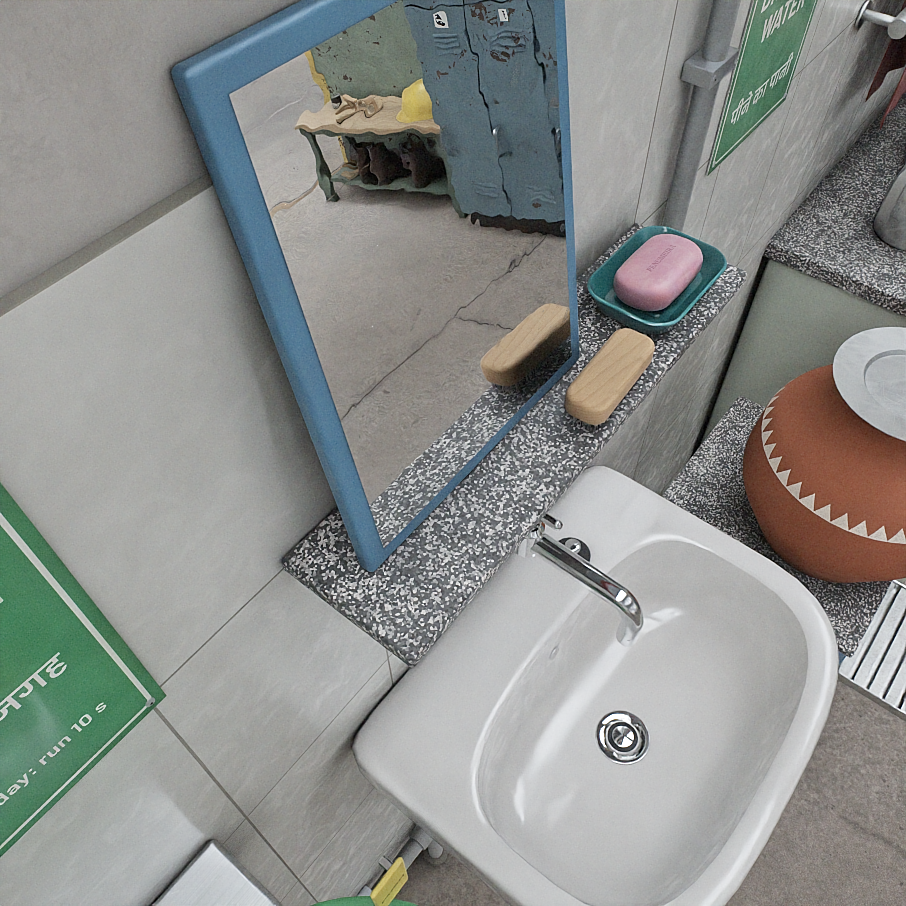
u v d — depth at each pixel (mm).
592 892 899
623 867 923
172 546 469
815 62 1031
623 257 743
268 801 791
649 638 1092
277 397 478
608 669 1068
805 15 897
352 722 872
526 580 994
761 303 1431
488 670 925
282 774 785
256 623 594
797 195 1335
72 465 378
